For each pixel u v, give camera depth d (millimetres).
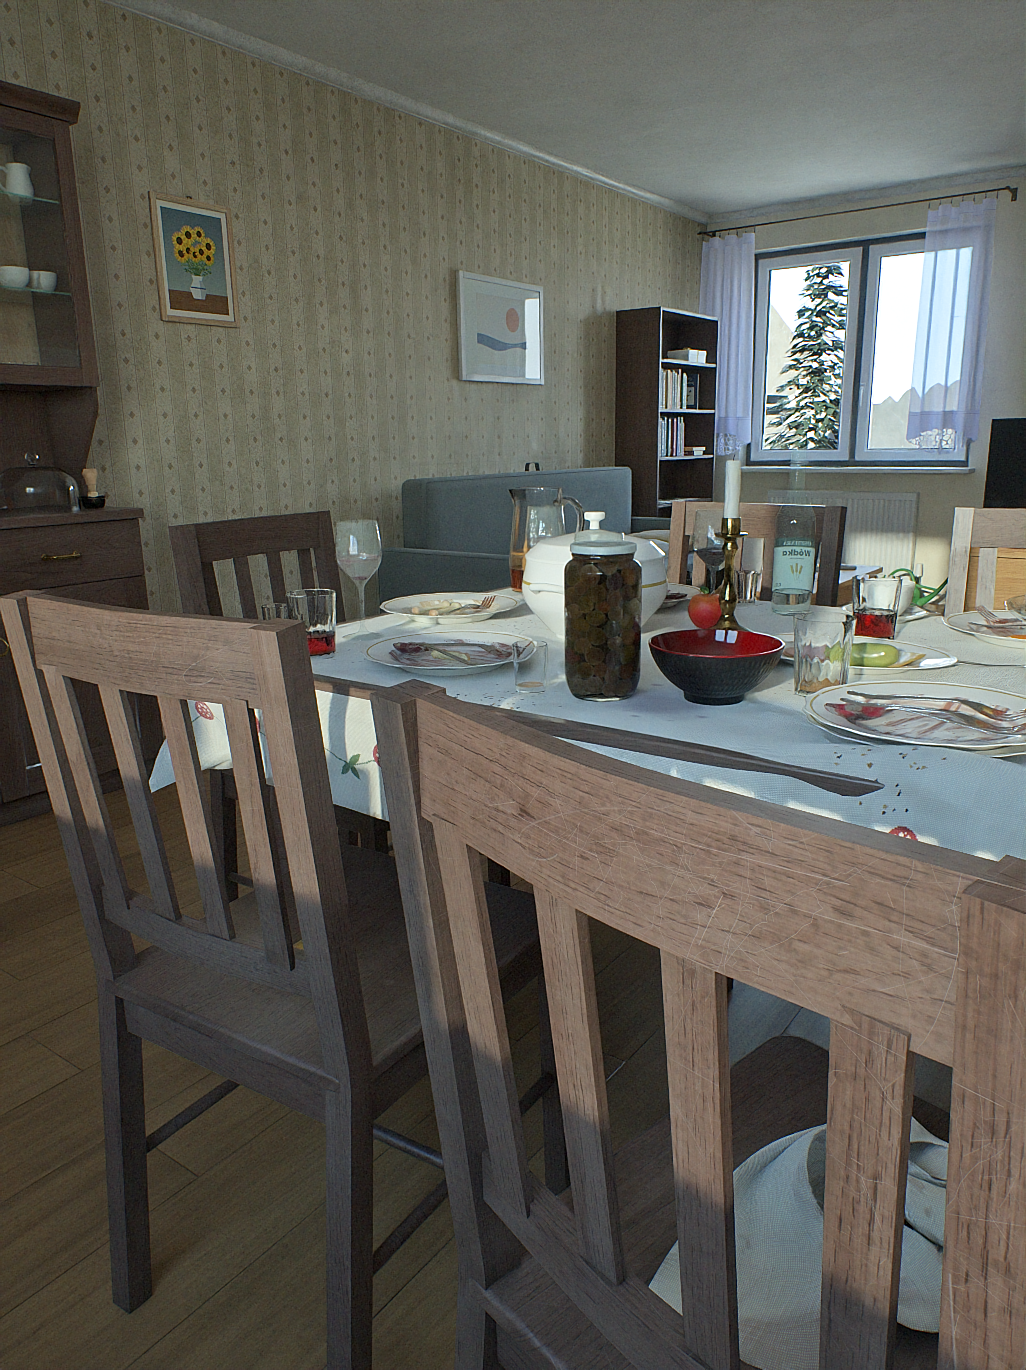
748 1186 794
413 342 4478
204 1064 1102
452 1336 1194
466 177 4616
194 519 3664
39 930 2213
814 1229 723
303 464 4052
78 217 2851
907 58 3845
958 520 1946
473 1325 741
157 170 3358
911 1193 730
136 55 3243
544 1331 688
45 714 1035
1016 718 981
